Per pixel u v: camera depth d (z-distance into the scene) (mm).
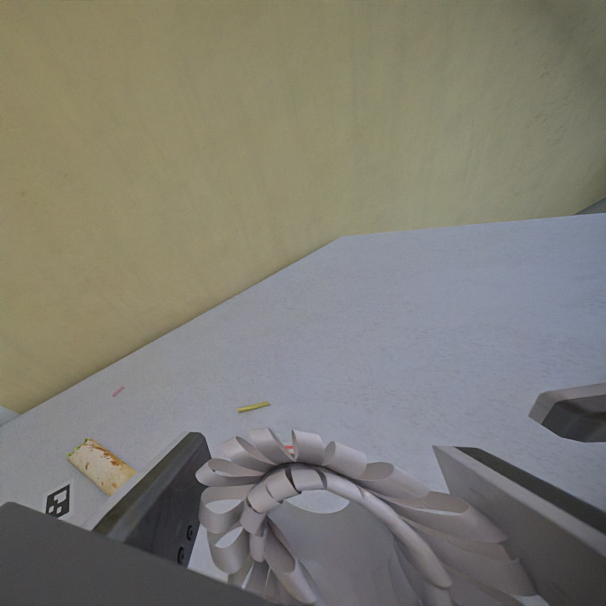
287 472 67
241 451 60
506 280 374
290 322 531
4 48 397
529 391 253
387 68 580
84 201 546
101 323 729
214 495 68
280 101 552
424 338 356
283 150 612
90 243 597
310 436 57
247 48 486
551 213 1107
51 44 409
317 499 258
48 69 423
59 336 711
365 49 546
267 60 505
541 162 908
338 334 439
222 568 50
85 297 669
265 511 51
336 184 708
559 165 947
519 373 269
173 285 730
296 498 267
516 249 415
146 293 718
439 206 877
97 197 549
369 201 775
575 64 725
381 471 57
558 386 246
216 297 803
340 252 694
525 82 708
